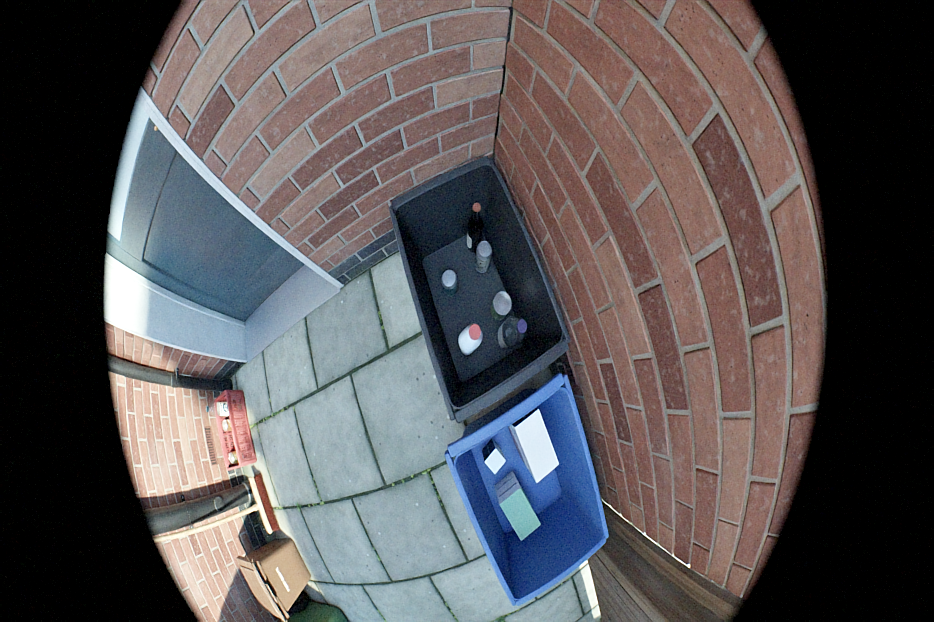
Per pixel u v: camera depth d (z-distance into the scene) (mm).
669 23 71
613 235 352
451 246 992
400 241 632
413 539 722
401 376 880
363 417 844
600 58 209
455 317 927
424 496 774
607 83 223
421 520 746
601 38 185
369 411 845
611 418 495
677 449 239
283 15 122
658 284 266
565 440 628
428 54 364
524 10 284
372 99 388
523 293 779
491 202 801
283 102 252
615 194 309
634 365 368
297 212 491
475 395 579
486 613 611
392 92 404
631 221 292
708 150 106
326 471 769
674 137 152
